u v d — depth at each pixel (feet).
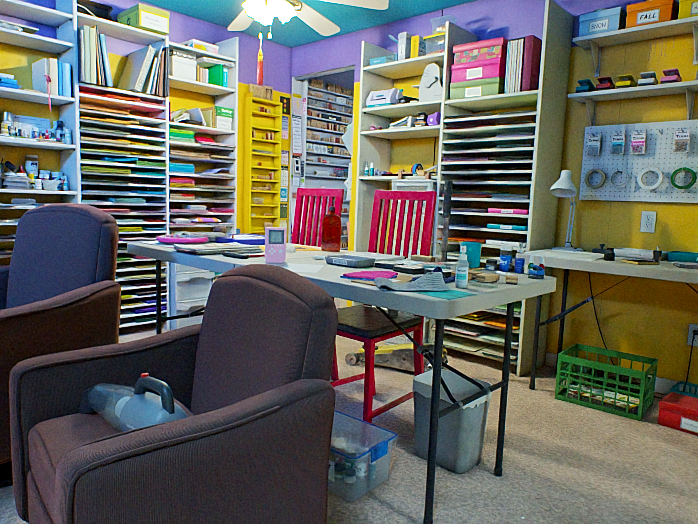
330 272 5.892
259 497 3.588
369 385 6.885
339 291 5.219
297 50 15.394
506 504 5.740
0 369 5.216
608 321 9.997
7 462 6.025
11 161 10.661
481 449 6.586
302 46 15.240
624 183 9.449
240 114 14.524
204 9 12.598
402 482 6.112
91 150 10.786
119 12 11.885
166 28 11.517
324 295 4.131
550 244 10.448
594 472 6.507
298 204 9.678
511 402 8.724
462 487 6.051
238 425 3.391
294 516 3.813
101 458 2.907
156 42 12.044
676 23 8.395
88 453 2.921
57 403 4.458
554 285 6.124
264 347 4.316
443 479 6.211
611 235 9.865
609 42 9.469
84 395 4.315
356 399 8.606
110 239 6.451
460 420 6.217
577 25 10.045
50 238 6.765
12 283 7.020
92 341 6.141
